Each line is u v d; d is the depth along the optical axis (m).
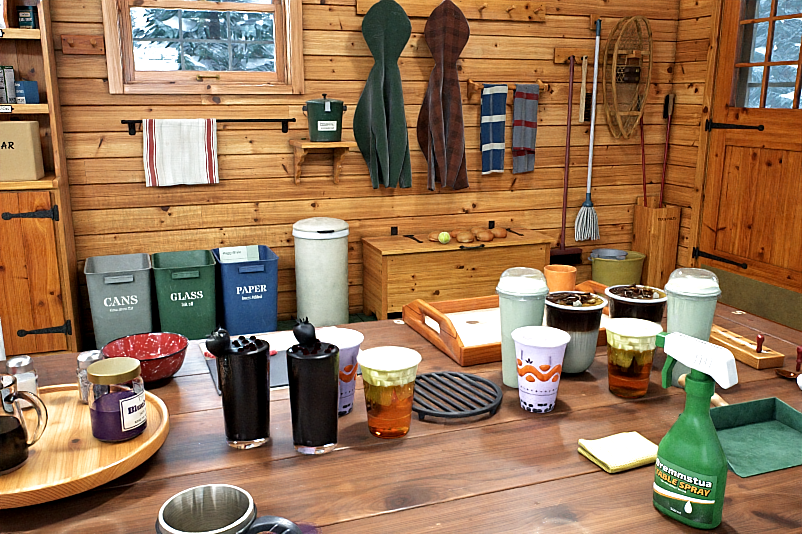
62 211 3.213
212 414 1.158
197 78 3.759
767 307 4.057
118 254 3.731
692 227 4.543
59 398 1.117
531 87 4.195
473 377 1.271
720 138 4.292
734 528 0.855
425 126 4.106
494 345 1.377
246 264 3.553
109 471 0.896
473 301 1.687
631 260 4.468
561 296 1.336
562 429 1.108
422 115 4.098
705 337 1.234
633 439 1.051
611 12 4.376
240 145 3.814
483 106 4.122
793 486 0.947
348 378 1.136
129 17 3.594
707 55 4.312
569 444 1.061
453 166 4.042
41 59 3.400
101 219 3.664
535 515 0.881
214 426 1.116
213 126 3.664
